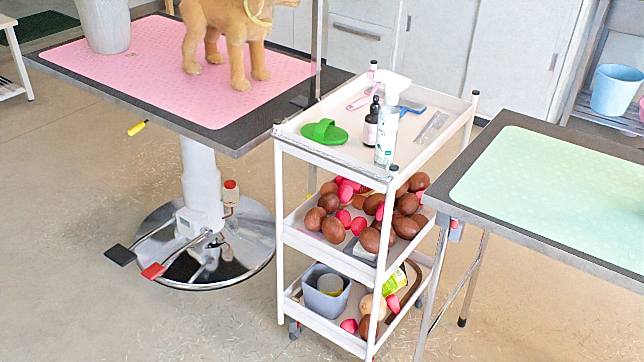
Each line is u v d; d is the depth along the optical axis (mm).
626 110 2707
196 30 1542
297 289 1700
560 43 2433
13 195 2308
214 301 1873
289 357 1700
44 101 2980
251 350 1716
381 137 1185
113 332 1755
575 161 1213
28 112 2877
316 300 1583
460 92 2849
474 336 1788
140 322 1791
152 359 1678
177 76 1633
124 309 1832
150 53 1761
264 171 2509
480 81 2738
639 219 1054
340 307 1591
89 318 1797
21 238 2096
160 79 1613
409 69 2961
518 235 1017
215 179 1927
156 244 2036
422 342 1364
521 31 2507
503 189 1118
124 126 2793
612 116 2637
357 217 1486
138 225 2179
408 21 2842
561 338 1792
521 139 1283
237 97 1536
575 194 1113
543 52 2494
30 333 1742
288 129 1329
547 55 2490
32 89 3088
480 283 1981
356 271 1358
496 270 2038
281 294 1599
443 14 2703
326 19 3218
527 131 1314
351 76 1676
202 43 1844
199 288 1899
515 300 1920
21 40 3637
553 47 2459
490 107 2773
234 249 2019
